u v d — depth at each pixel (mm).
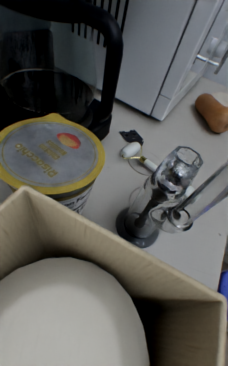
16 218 116
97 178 282
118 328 103
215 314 93
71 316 100
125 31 325
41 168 138
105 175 289
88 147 163
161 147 365
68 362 89
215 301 97
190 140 402
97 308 105
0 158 135
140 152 323
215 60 637
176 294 115
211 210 293
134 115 415
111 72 189
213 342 86
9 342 89
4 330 91
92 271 125
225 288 916
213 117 416
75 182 137
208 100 445
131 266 117
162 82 348
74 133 170
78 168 146
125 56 351
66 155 151
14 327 93
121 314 111
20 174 131
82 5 169
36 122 168
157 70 338
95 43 364
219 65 520
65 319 99
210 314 97
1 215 100
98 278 122
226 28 493
